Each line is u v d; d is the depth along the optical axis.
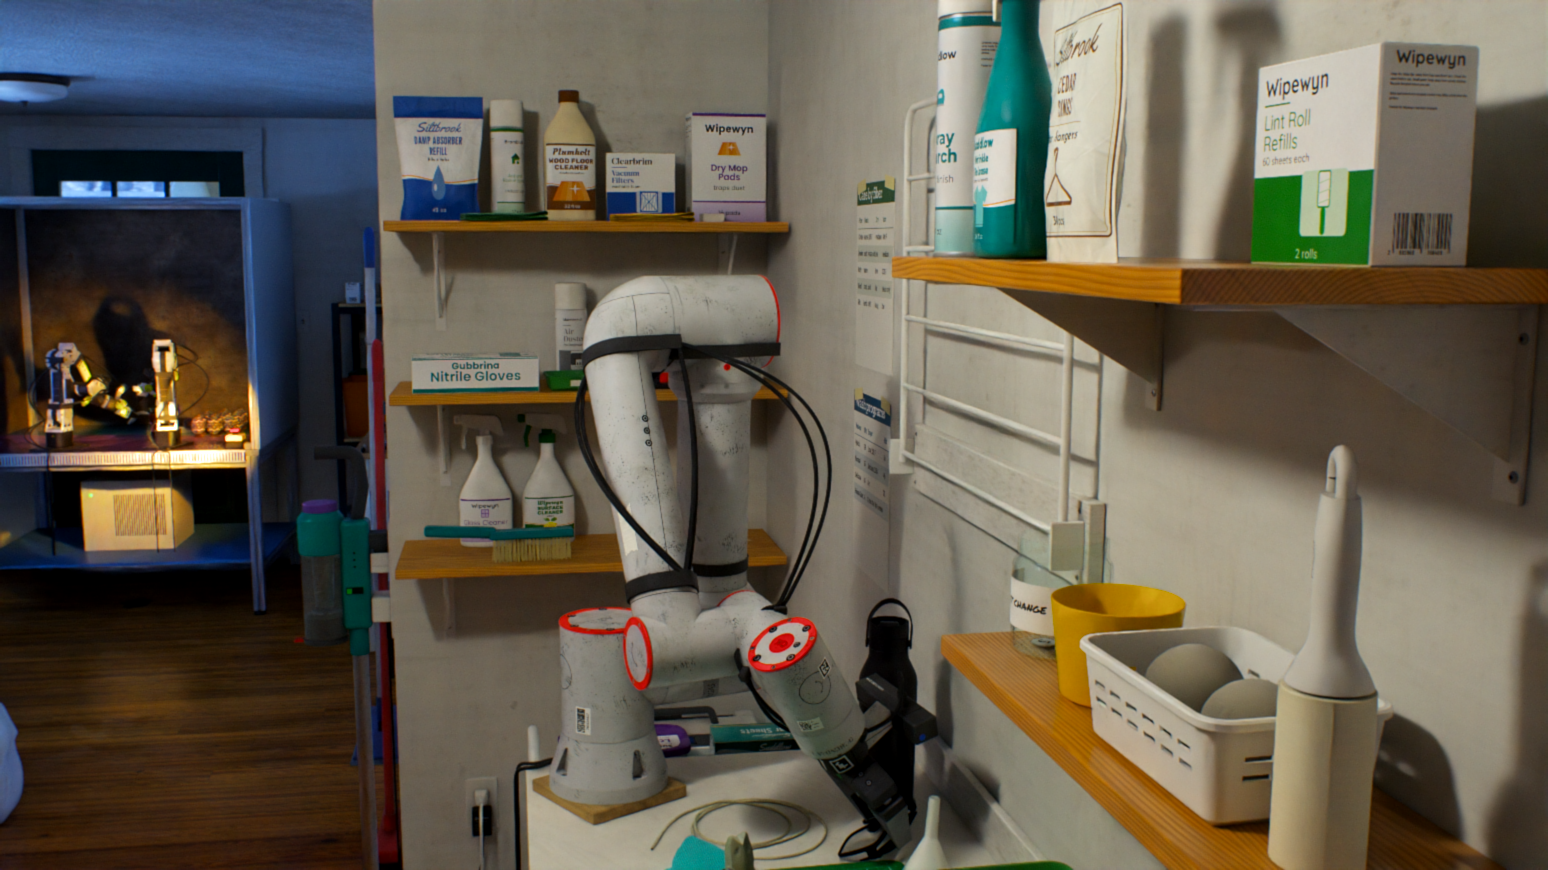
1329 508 0.738
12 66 4.733
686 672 1.509
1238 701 0.846
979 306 1.620
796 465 2.687
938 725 1.814
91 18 3.725
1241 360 1.040
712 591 1.740
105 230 6.541
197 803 3.967
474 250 2.829
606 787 1.685
